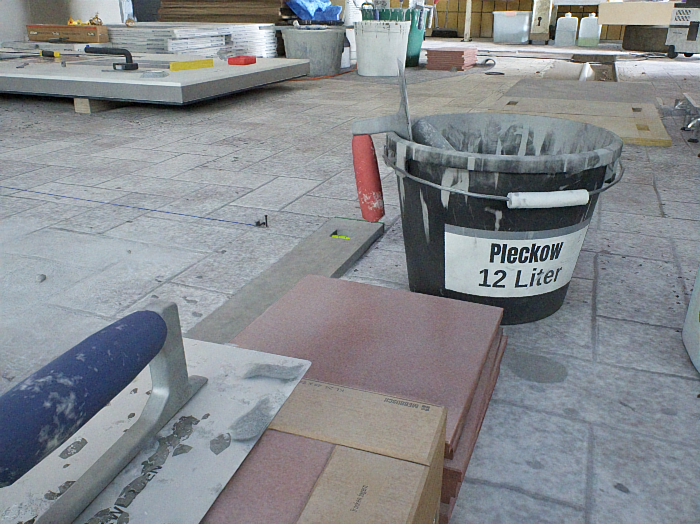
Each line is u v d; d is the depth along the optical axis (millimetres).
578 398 646
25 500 311
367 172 808
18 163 1599
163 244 1060
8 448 244
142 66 2632
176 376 370
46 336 767
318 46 3453
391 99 2666
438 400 505
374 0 3808
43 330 781
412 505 310
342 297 682
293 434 365
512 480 535
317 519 301
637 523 491
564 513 500
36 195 1332
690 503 510
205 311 829
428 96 2752
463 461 472
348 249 989
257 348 581
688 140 1846
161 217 1194
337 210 1234
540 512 501
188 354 441
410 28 3848
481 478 537
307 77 3458
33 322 801
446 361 560
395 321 630
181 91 2110
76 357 289
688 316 727
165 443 350
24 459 251
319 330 613
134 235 1101
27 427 253
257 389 401
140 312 338
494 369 612
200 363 430
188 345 453
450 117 923
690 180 1442
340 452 346
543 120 900
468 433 503
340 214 1211
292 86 3086
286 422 370
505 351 733
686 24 4450
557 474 542
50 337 765
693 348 696
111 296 872
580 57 5077
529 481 534
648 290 889
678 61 4412
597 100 2602
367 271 953
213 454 343
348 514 303
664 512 501
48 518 290
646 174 1493
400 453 345
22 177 1470
